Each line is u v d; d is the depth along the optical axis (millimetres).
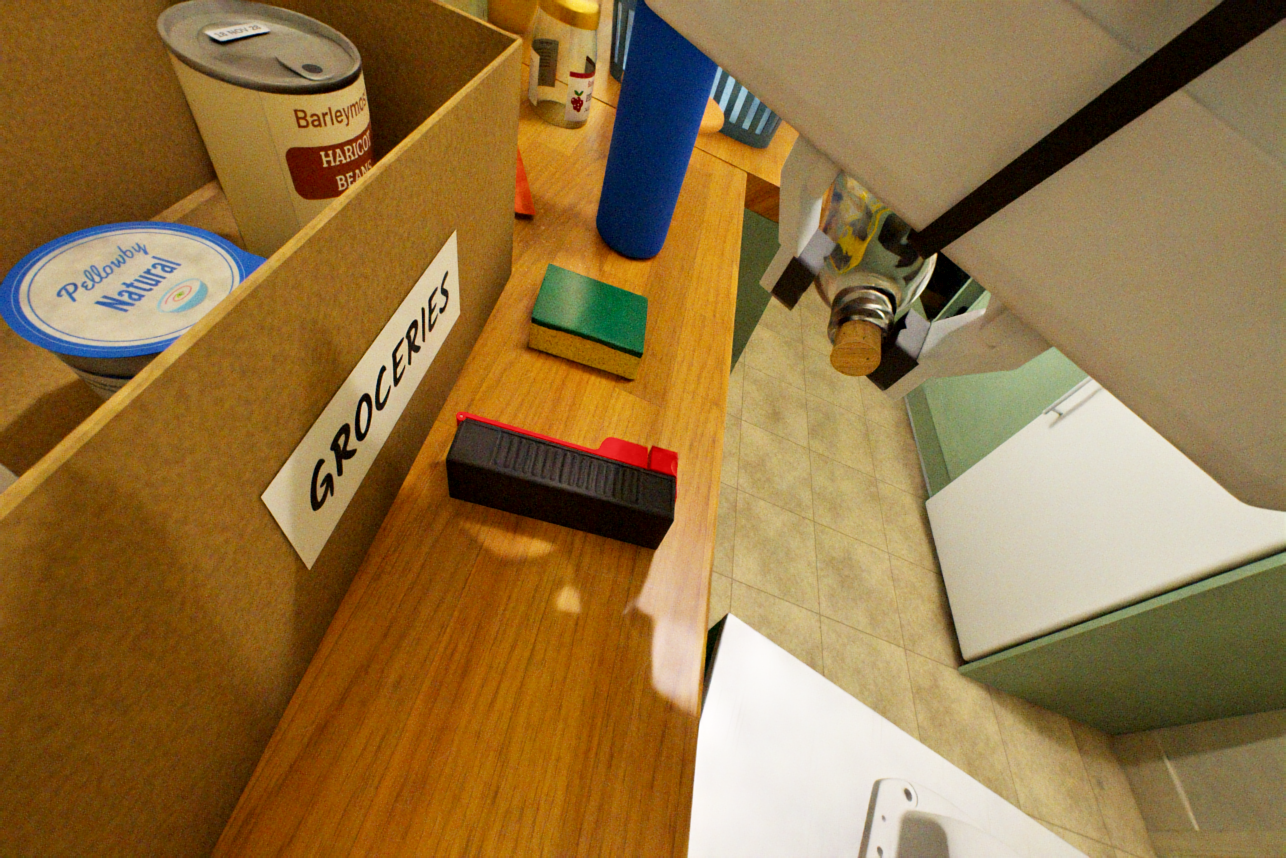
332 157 208
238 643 129
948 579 1501
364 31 244
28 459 181
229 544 115
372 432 177
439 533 217
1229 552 881
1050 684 1299
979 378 1656
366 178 135
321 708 169
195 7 195
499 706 186
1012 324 112
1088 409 1221
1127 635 1065
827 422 1862
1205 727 1241
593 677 203
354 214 133
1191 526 947
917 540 1643
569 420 278
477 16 467
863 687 1262
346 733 167
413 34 241
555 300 297
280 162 198
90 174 224
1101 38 73
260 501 123
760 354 1982
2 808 77
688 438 300
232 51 189
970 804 398
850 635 1341
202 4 197
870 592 1450
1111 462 1129
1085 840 1212
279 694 158
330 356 138
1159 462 1033
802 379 1974
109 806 99
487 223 253
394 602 195
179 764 117
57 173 211
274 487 127
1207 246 79
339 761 162
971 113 87
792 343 2106
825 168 116
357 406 161
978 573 1399
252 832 147
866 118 98
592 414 286
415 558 208
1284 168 70
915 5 83
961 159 92
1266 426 89
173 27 186
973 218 95
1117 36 73
